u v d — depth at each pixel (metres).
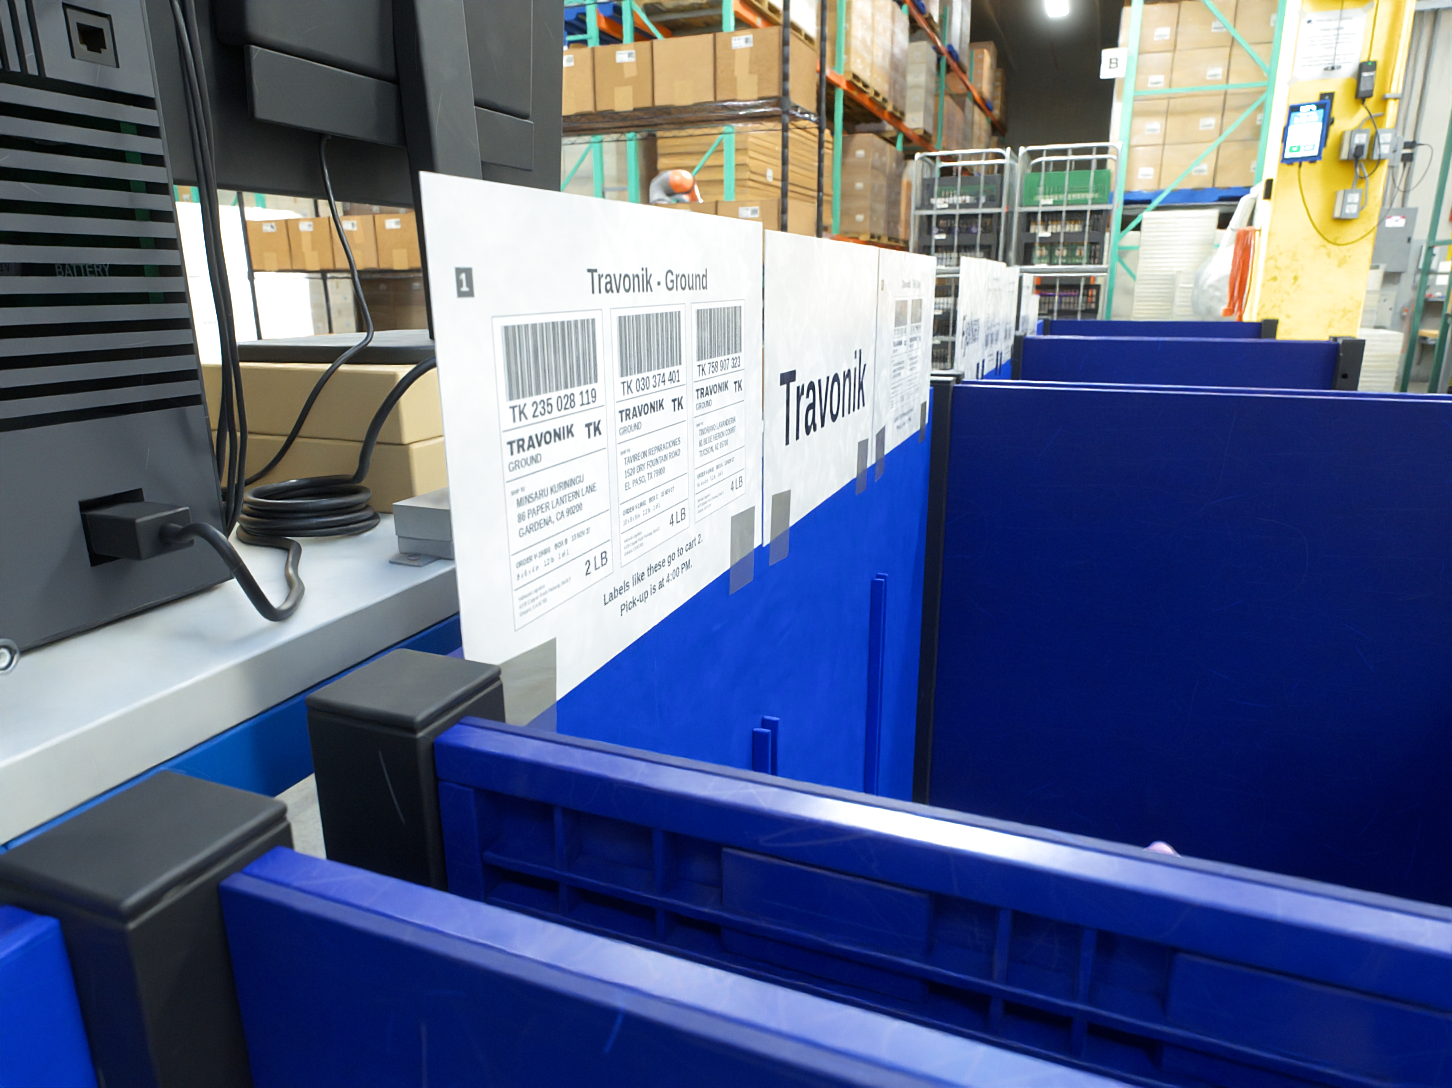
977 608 1.448
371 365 0.681
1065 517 1.365
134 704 0.371
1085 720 1.429
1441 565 1.204
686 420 0.548
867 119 14.828
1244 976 0.237
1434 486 1.186
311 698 0.327
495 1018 0.214
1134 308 6.464
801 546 0.800
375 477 0.668
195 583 0.491
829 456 0.854
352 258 0.689
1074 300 6.947
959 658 1.480
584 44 9.813
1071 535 1.368
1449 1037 0.222
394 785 0.321
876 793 1.177
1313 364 2.280
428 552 0.565
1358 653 1.266
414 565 0.548
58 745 0.343
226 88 0.613
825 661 0.916
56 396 0.416
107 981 0.228
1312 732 1.313
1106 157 6.895
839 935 0.280
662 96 3.152
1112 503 1.335
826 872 0.277
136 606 0.461
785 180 3.065
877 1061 0.186
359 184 0.734
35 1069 0.226
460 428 0.353
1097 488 1.338
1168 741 1.391
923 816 0.271
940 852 0.256
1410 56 9.462
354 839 0.336
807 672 0.857
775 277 0.670
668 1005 0.200
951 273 7.513
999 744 1.491
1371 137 3.529
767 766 0.724
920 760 1.524
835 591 0.927
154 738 0.379
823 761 0.947
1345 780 1.313
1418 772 1.275
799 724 0.848
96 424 0.434
